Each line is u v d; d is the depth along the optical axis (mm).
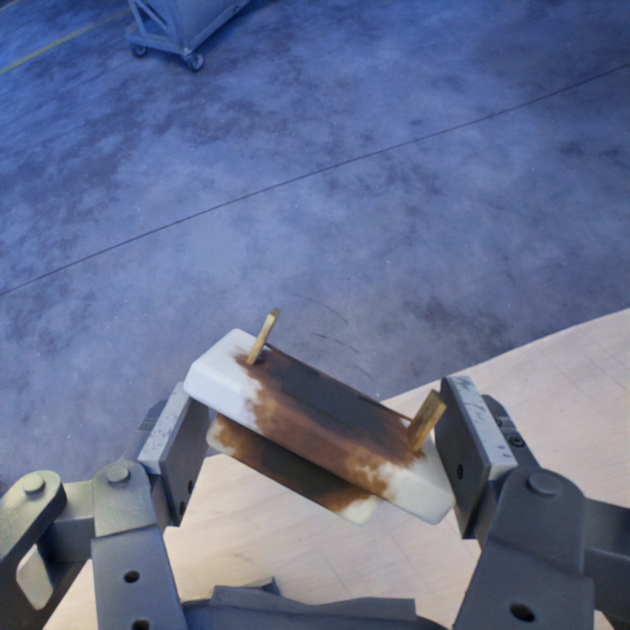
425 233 1149
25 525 81
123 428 1255
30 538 81
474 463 73
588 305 917
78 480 1242
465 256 1083
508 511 57
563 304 940
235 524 292
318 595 256
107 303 1426
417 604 231
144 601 56
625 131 1029
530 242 1024
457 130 1221
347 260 1206
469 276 1061
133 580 62
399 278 1134
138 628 54
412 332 1072
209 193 1451
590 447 225
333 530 268
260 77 1584
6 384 1447
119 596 57
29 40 2338
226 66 1670
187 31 1523
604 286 917
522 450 72
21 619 76
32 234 1659
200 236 1401
